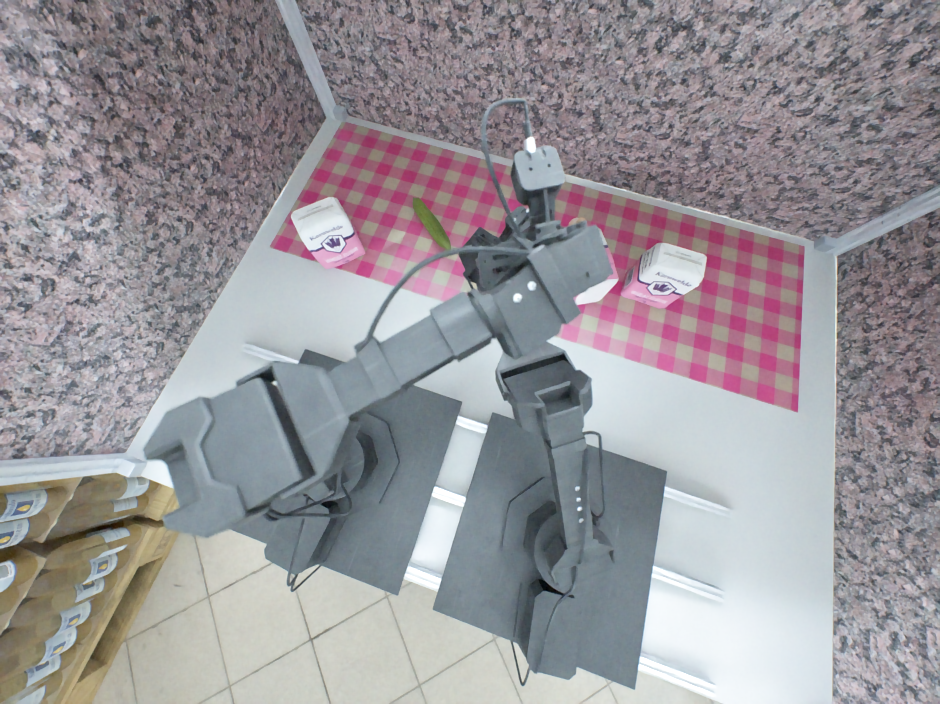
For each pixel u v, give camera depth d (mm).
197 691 1182
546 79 661
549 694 1187
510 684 1195
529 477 623
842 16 461
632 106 656
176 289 652
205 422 222
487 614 560
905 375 593
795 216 763
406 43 683
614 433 673
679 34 534
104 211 505
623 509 608
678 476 650
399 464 628
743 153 671
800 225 780
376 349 242
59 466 529
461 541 591
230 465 219
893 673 495
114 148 493
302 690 1185
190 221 637
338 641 1227
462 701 1180
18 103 394
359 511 596
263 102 708
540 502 602
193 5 533
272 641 1225
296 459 230
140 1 470
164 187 574
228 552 1307
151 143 536
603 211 826
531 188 307
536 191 310
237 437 225
